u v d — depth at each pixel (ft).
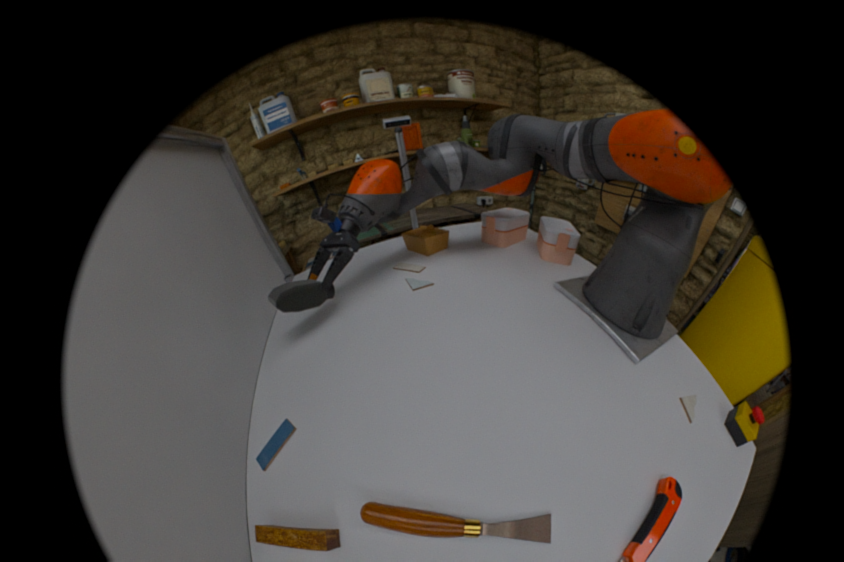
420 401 1.018
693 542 0.331
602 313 1.121
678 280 0.636
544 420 0.872
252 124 1.352
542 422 0.868
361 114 1.997
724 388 2.037
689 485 0.491
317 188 3.145
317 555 0.650
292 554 0.648
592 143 0.505
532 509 0.675
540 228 1.702
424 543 0.665
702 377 0.761
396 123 1.148
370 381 1.126
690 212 0.380
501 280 1.527
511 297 1.387
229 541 0.560
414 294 1.538
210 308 0.896
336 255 1.249
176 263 0.584
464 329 1.252
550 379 0.983
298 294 1.172
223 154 0.734
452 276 1.630
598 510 0.603
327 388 1.142
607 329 1.081
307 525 0.729
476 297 1.425
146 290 0.407
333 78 1.188
